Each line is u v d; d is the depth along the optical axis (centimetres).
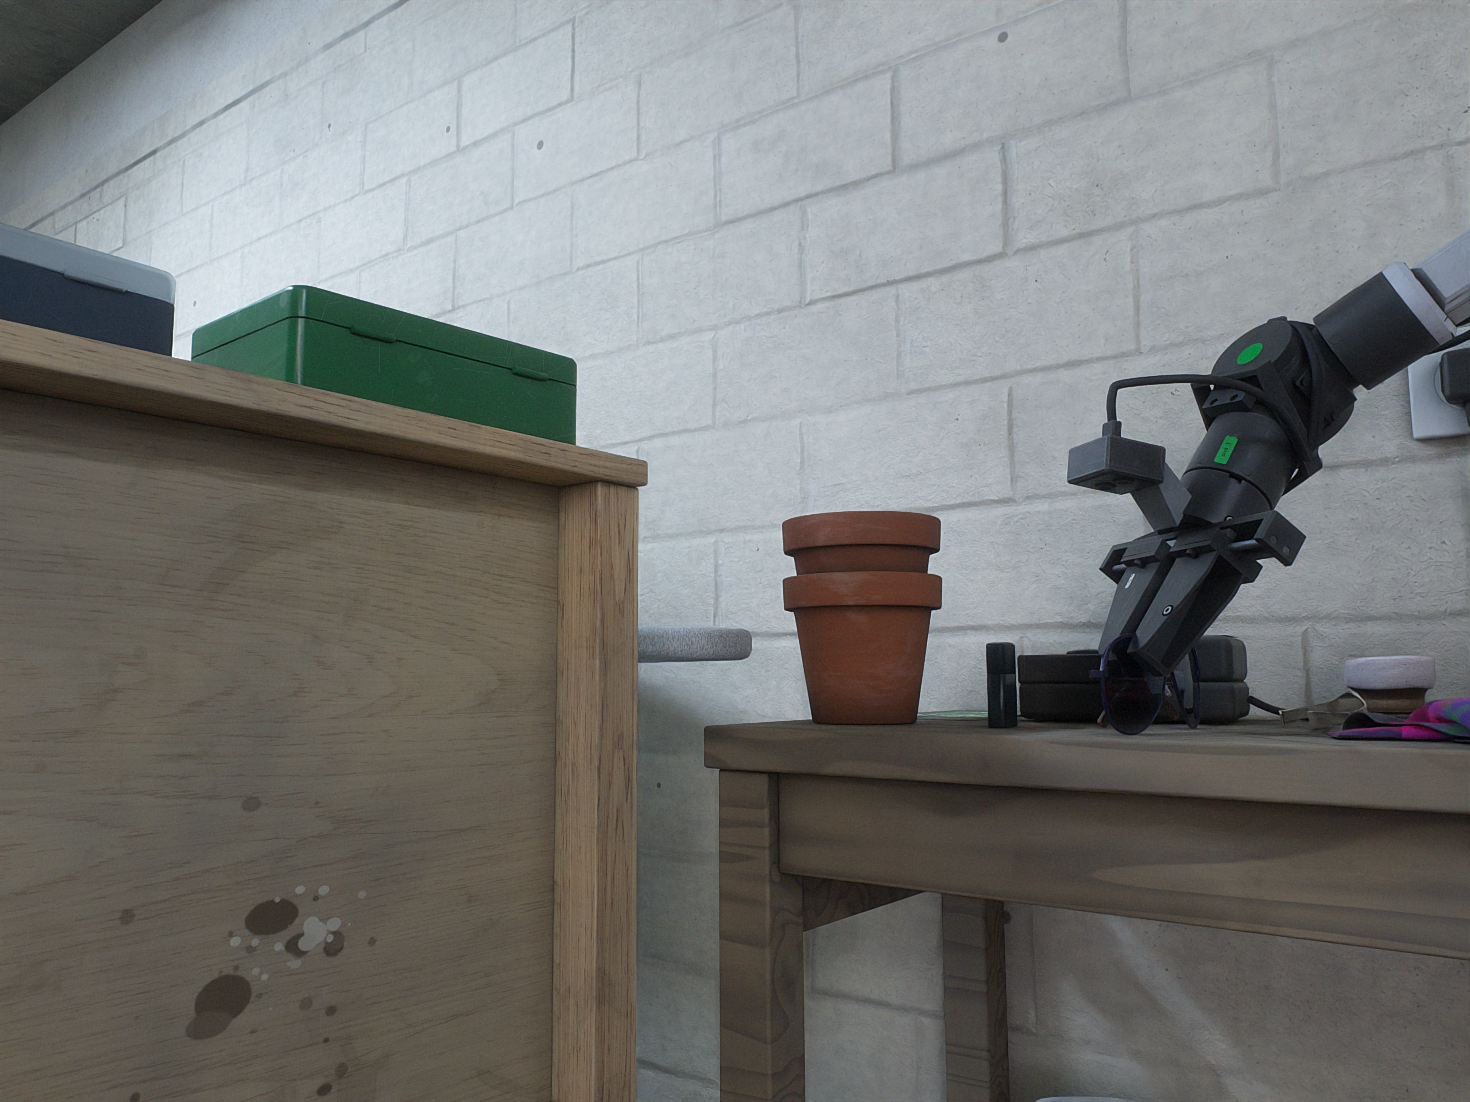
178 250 222.9
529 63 160.7
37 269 56.5
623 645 83.3
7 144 286.7
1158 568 69.5
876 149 122.7
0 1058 53.3
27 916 54.7
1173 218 102.1
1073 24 109.8
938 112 118.3
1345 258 93.0
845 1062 115.1
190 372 57.6
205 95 221.6
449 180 169.9
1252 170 98.2
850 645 79.1
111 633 58.8
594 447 145.6
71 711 56.9
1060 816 65.2
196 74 224.9
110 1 237.9
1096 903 63.4
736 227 134.0
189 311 217.8
